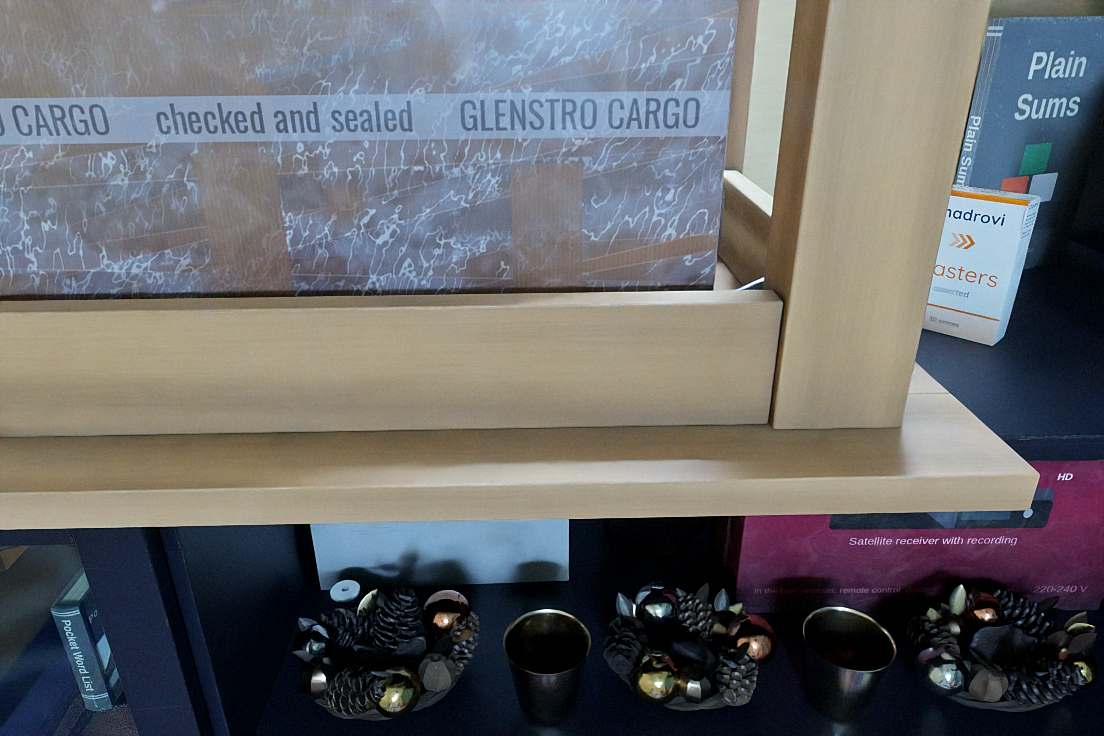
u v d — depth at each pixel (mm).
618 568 815
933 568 730
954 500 362
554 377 387
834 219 350
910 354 379
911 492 360
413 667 663
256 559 640
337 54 393
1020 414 453
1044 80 625
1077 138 667
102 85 397
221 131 408
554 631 666
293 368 382
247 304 375
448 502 357
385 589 789
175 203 423
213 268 439
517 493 355
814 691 636
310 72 396
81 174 416
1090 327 576
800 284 363
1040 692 647
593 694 665
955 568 730
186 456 378
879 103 329
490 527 765
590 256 441
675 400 394
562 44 393
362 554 772
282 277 442
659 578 800
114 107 402
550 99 404
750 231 581
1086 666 638
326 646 657
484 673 687
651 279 447
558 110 407
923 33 317
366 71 397
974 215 527
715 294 383
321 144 412
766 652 640
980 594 691
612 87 402
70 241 431
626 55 396
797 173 353
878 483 357
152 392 386
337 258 438
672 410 397
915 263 359
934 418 406
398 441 389
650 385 390
